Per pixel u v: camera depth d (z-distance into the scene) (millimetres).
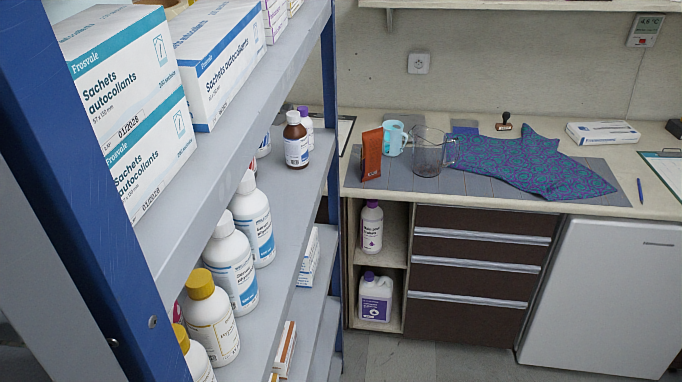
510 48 1717
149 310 332
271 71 663
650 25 1582
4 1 197
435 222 1556
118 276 291
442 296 1762
